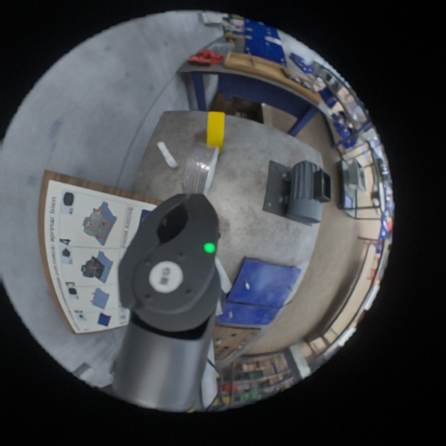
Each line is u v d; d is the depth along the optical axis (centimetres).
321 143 84.9
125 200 21.4
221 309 18.6
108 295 20.3
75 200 13.9
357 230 63.3
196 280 5.7
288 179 28.0
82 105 10.6
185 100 49.9
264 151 31.4
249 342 28.4
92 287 17.2
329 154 82.1
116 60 8.0
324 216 86.3
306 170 19.8
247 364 64.1
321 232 86.7
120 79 13.9
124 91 17.8
